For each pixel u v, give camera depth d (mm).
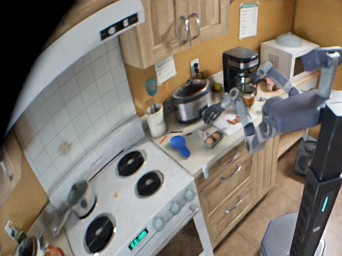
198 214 1356
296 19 1824
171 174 1153
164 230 1151
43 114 596
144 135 1287
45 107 588
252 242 2058
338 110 805
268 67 1164
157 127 1243
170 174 1152
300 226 1393
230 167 1487
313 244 1535
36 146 638
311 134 2724
